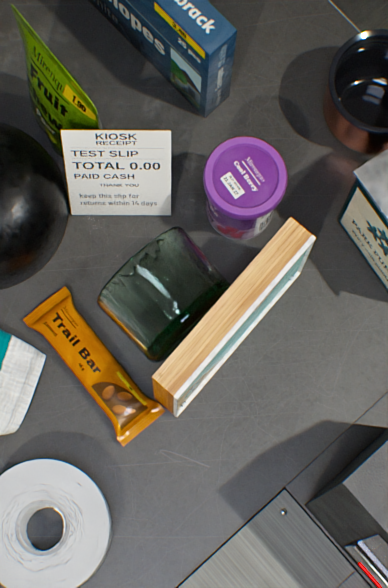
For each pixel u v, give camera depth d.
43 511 0.852
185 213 0.906
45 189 0.848
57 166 0.914
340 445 0.866
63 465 0.821
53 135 0.879
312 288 0.893
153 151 0.834
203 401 0.872
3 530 0.811
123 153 0.836
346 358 0.881
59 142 0.881
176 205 0.907
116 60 0.935
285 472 0.861
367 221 0.834
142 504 0.854
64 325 0.867
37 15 0.943
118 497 0.855
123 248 0.899
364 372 0.878
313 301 0.891
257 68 0.935
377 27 1.945
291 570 0.844
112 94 0.928
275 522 0.852
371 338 0.885
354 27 0.944
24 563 0.806
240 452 0.864
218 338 0.781
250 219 0.832
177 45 0.848
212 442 0.865
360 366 0.879
